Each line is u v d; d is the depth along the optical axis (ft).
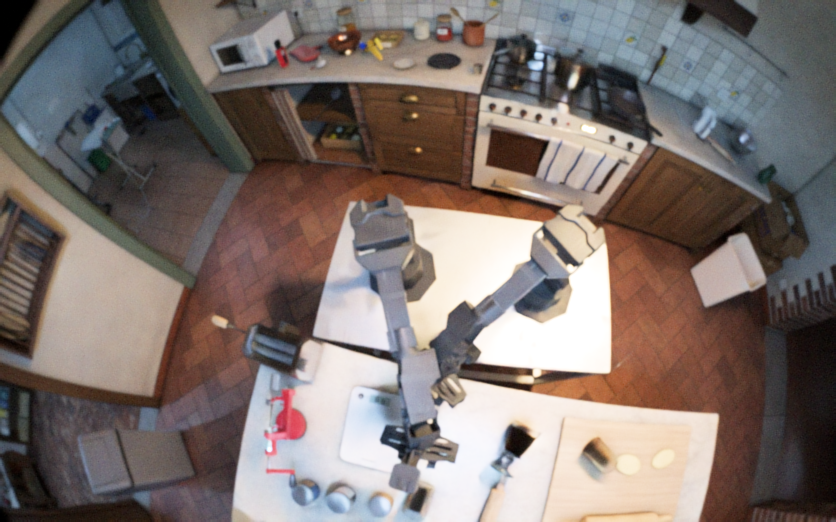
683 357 5.837
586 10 3.813
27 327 1.215
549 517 2.295
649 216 6.054
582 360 2.851
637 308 6.214
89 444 2.199
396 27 4.965
